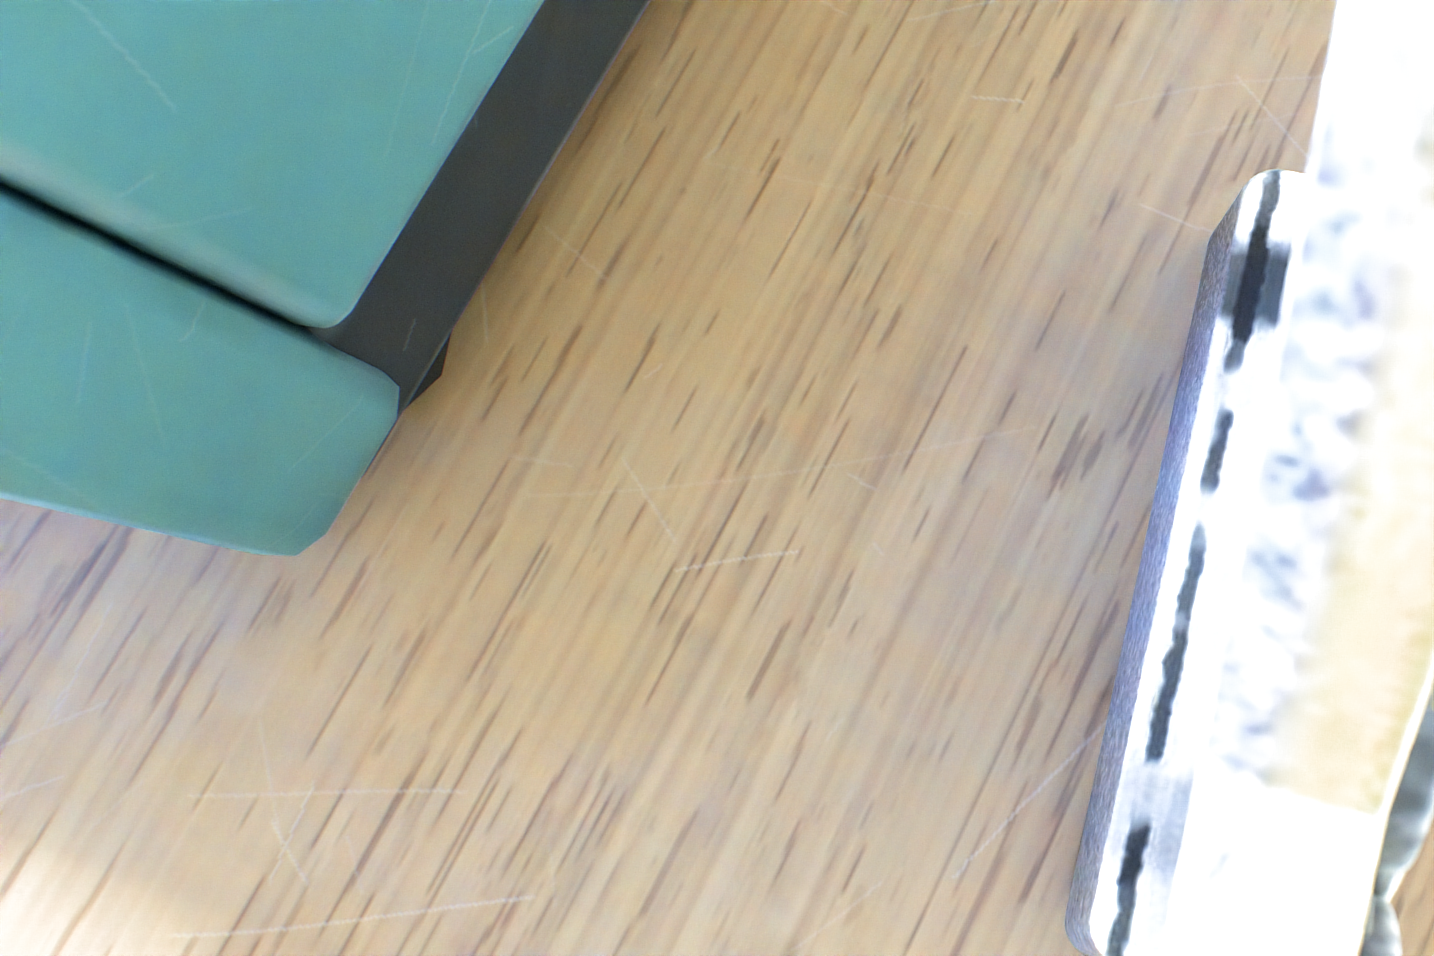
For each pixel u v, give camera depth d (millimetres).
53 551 149
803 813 145
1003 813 146
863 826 145
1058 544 152
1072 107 164
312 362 124
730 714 147
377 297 132
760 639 149
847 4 166
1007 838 145
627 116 162
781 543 151
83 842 142
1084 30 167
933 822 145
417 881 142
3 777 143
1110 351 158
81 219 100
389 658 147
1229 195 162
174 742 145
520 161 144
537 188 160
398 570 149
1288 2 168
